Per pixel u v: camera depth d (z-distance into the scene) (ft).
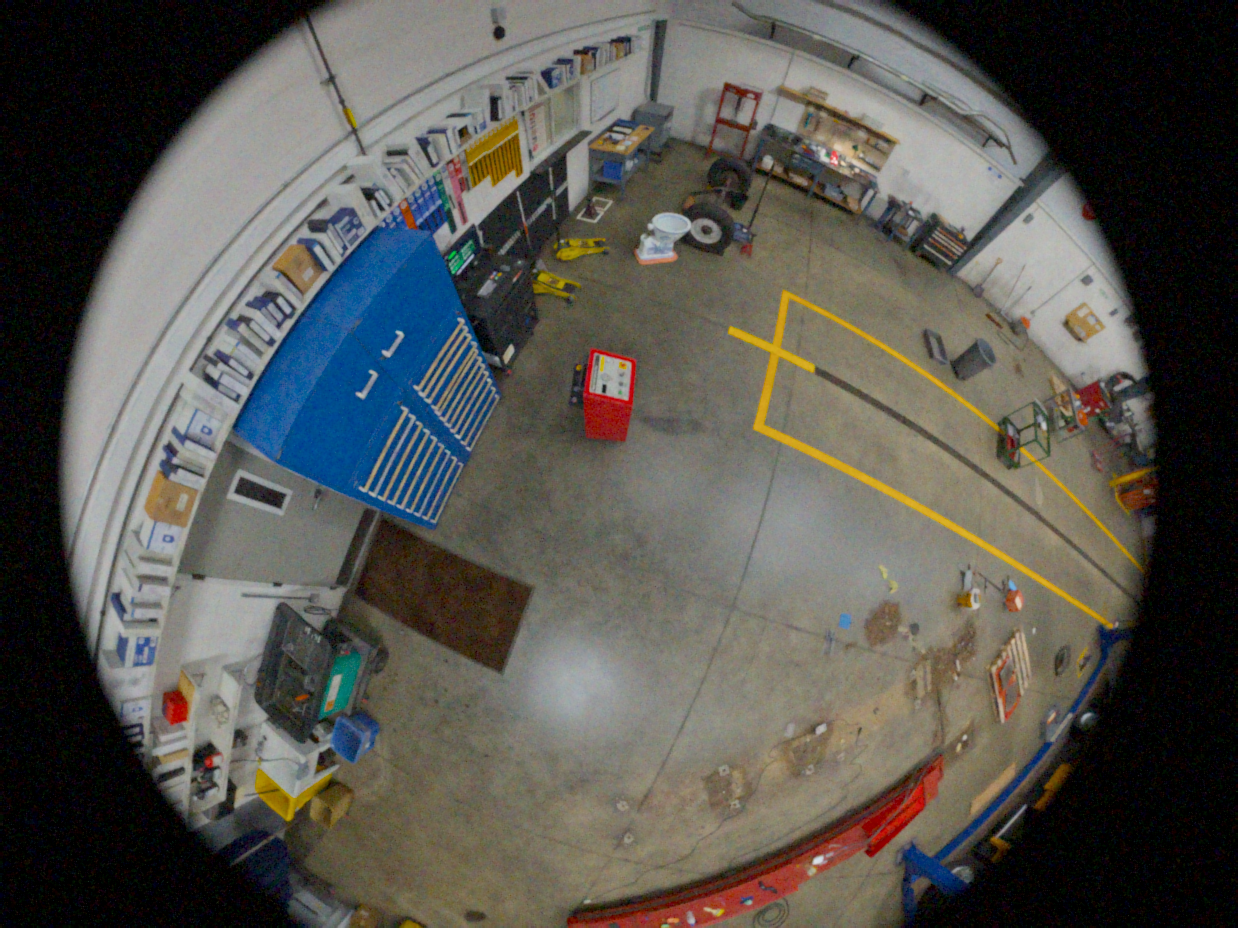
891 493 12.097
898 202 14.332
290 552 7.494
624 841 8.402
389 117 4.672
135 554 2.783
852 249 16.201
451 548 11.102
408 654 10.048
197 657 4.502
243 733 5.612
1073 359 14.307
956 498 12.154
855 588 11.064
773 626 10.709
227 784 4.549
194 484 3.750
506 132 8.270
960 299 16.212
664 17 10.166
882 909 6.418
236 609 5.764
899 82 9.009
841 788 8.832
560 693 9.994
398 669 9.871
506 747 9.368
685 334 13.572
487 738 9.420
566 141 11.576
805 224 16.468
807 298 14.603
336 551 9.525
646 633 10.611
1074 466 13.259
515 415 12.408
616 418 10.446
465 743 9.310
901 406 13.259
